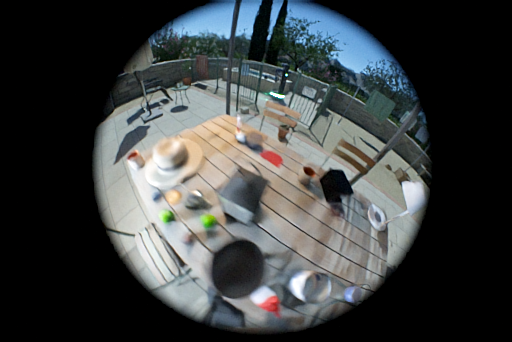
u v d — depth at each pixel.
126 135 1.532
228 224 0.445
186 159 0.573
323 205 0.593
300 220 0.512
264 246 0.414
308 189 0.642
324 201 0.606
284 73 3.283
